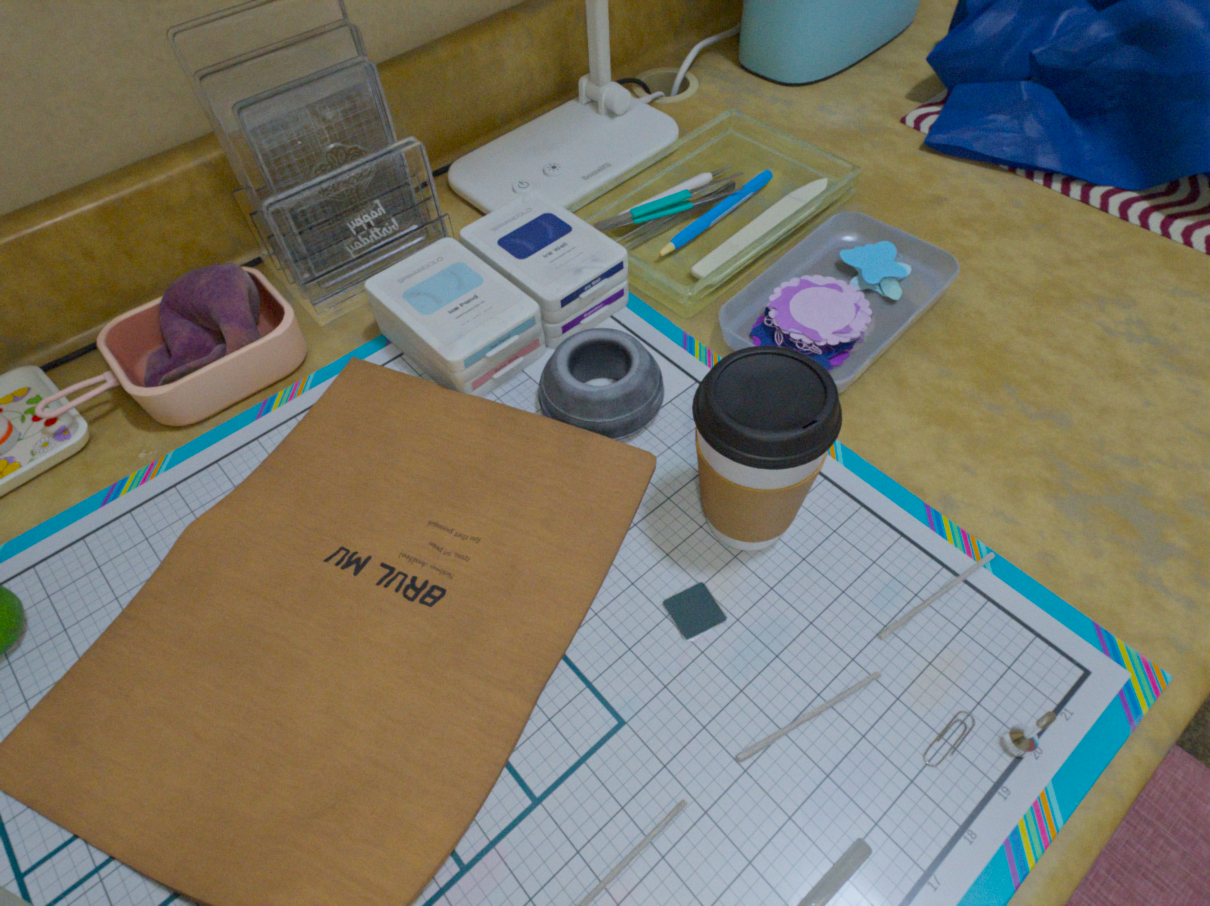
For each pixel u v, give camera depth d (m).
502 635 0.381
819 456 0.333
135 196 0.509
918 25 0.761
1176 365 0.487
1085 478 0.439
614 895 0.319
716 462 0.347
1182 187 0.590
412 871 0.309
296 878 0.302
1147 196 0.586
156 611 0.399
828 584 0.399
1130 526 0.420
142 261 0.535
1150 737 0.356
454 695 0.364
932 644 0.378
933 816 0.332
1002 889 0.316
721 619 0.387
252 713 0.366
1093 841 0.333
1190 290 0.526
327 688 0.372
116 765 0.354
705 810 0.337
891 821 0.332
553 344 0.505
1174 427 0.458
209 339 0.506
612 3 0.677
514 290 0.482
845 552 0.410
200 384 0.468
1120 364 0.489
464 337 0.459
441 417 0.463
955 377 0.488
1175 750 0.654
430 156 0.640
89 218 0.499
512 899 0.320
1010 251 0.558
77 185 0.503
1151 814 0.612
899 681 0.367
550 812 0.339
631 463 0.431
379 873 0.307
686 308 0.536
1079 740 0.349
